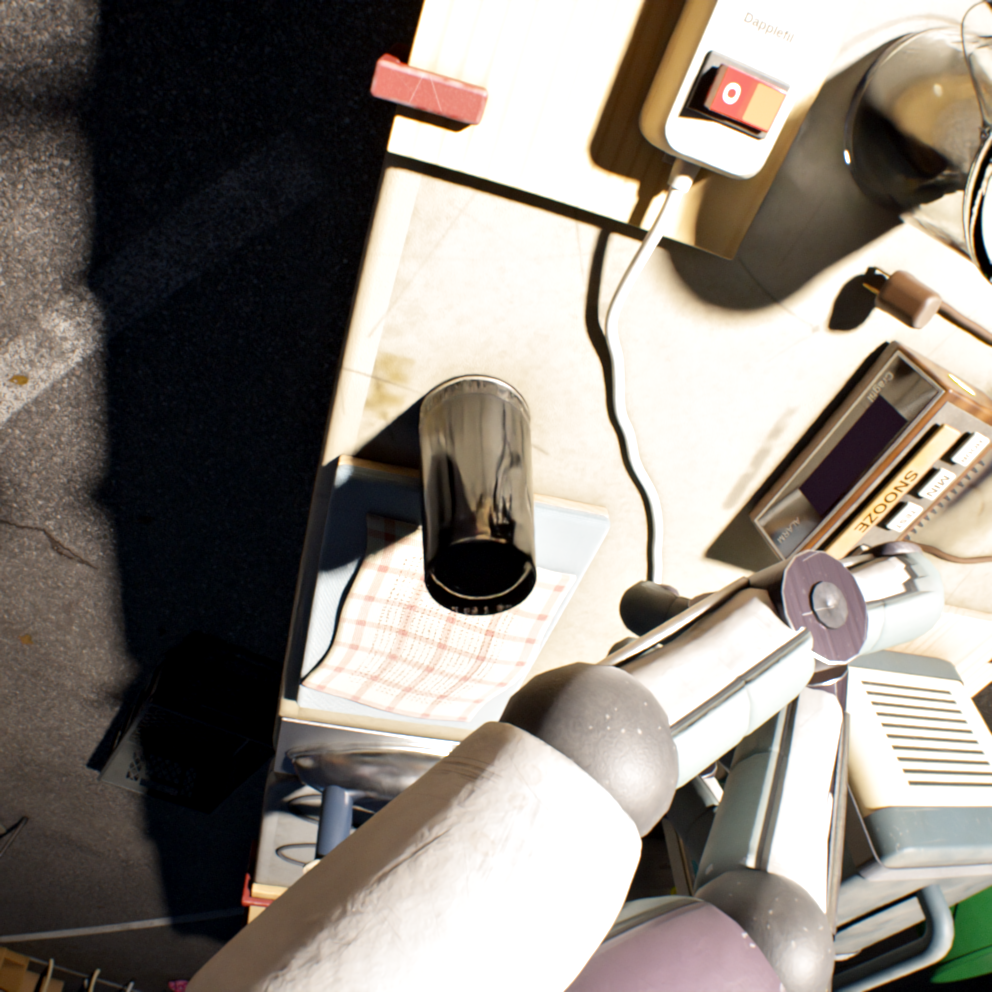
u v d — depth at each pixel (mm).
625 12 281
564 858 59
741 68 266
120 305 1136
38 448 1330
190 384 1252
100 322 1154
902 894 500
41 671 1857
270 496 1444
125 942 3924
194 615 1698
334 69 911
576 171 331
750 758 90
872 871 449
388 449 462
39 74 872
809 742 93
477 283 386
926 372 388
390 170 343
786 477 478
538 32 287
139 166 981
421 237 366
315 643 565
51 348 1180
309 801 815
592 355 420
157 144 961
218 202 1031
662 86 287
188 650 1795
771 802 80
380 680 596
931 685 587
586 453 471
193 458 1368
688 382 435
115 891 3198
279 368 1241
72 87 891
